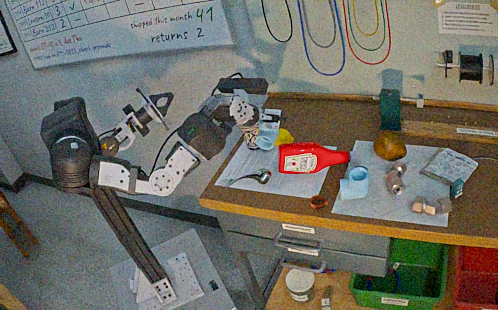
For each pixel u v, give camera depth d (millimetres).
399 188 871
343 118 1180
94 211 2581
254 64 1363
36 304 1982
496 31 864
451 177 846
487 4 830
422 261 1377
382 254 888
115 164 804
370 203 880
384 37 1004
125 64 1643
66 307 1931
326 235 930
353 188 872
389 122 1047
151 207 2373
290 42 1215
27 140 2648
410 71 1089
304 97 1323
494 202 762
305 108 1277
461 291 1233
